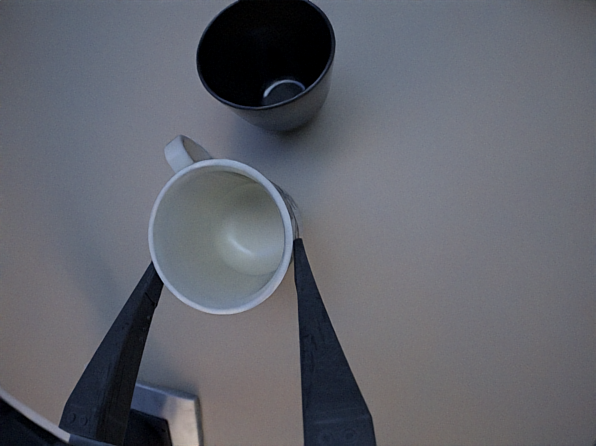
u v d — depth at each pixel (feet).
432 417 0.798
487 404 0.774
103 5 0.904
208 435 0.890
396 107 0.792
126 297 0.906
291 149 0.829
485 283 0.773
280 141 0.832
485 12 0.740
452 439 0.789
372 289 0.813
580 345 0.724
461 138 0.772
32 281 0.972
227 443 0.882
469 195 0.774
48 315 0.965
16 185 0.974
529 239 0.752
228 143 0.850
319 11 0.488
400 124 0.792
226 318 0.864
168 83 0.869
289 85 0.804
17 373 1.028
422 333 0.799
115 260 0.907
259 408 0.862
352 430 0.260
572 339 0.730
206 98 0.855
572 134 0.717
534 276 0.751
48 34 0.947
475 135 0.766
